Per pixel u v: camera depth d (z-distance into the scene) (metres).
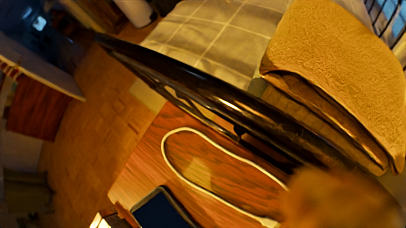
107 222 0.145
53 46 3.798
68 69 2.036
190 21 0.488
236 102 0.145
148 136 0.186
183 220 0.130
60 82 1.215
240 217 0.122
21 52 0.776
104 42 0.288
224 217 0.127
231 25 0.421
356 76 0.115
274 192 0.120
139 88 1.205
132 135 1.085
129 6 1.214
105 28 1.682
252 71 0.354
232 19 0.430
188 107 0.645
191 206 0.142
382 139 0.076
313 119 0.203
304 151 0.112
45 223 1.210
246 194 0.129
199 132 0.164
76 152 1.273
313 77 0.141
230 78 0.364
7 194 0.472
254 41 0.379
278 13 0.383
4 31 1.087
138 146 0.187
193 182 0.151
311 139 0.108
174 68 0.183
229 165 0.145
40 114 1.228
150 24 1.503
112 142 1.132
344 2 0.298
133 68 0.568
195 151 0.161
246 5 0.438
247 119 0.143
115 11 1.441
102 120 1.255
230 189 0.136
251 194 0.128
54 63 2.722
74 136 1.361
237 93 0.147
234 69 0.370
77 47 2.229
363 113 0.102
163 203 0.143
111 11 1.399
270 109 0.132
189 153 0.163
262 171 0.131
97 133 1.229
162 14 1.426
